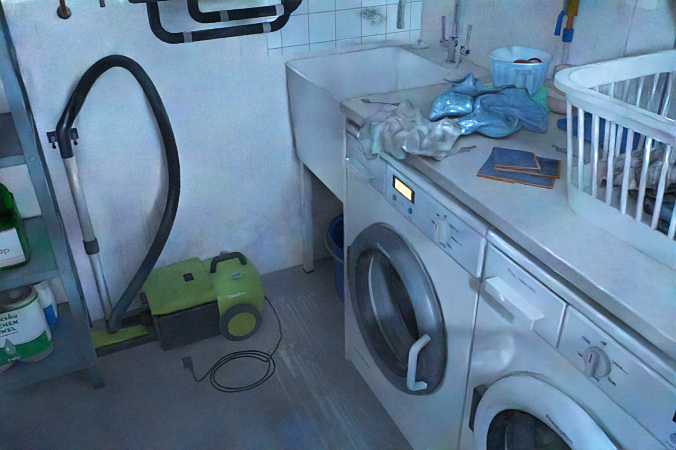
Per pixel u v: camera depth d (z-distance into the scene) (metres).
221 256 2.137
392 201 1.490
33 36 1.759
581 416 1.012
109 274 2.213
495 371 1.256
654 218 0.945
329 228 2.299
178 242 2.274
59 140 1.834
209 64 2.016
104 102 1.929
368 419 1.863
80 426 1.850
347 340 2.031
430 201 1.326
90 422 1.863
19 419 1.875
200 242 2.314
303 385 1.985
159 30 1.841
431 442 1.619
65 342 1.993
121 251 2.191
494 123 1.388
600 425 1.017
